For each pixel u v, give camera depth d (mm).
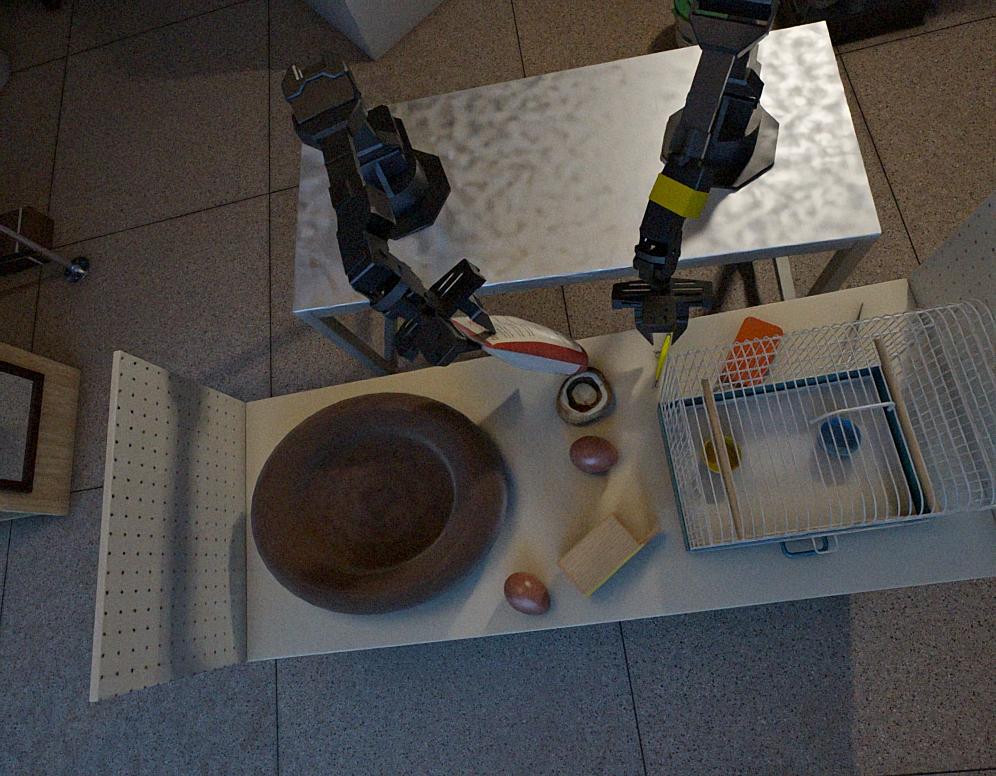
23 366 2009
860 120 1886
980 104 1822
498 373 1110
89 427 2159
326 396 1168
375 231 763
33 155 2614
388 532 1021
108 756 1814
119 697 1858
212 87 2504
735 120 1084
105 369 2215
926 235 1748
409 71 2310
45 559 2046
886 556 904
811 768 1455
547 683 1626
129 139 2520
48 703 1900
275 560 985
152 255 2319
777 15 2051
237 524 1107
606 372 1070
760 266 1823
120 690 795
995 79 1834
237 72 2498
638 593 960
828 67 1174
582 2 2234
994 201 772
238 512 1116
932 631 1481
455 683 1673
